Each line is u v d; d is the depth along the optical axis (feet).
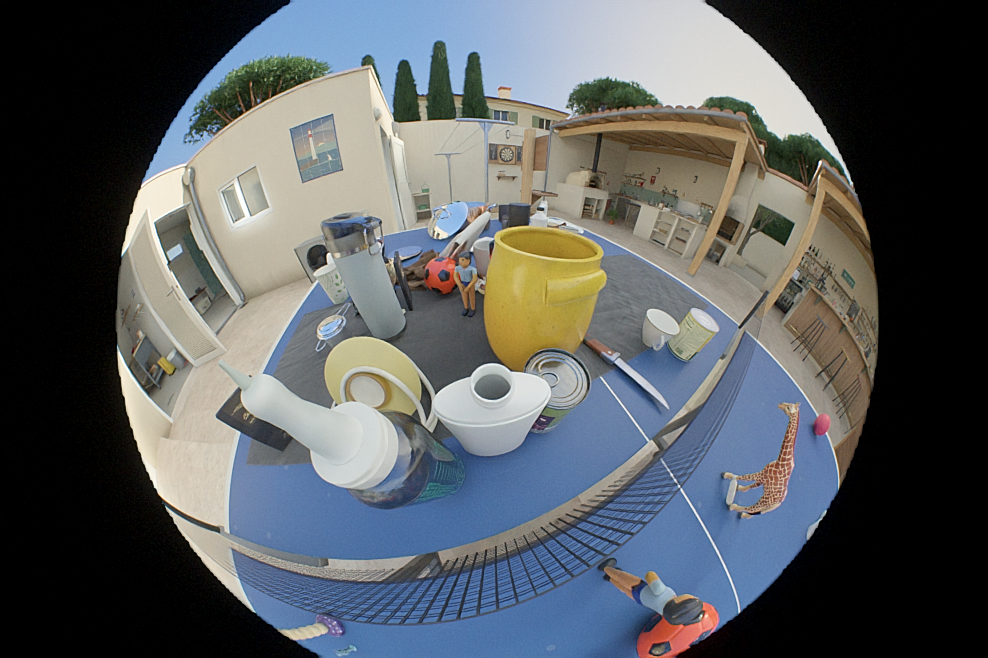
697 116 3.845
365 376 0.651
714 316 1.458
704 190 10.751
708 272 9.316
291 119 2.929
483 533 0.471
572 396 0.573
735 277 9.706
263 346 3.923
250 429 0.400
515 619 0.202
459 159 13.281
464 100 14.573
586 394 0.571
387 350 0.698
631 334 1.258
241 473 0.352
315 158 4.580
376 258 0.854
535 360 0.679
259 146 2.777
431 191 14.364
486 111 16.001
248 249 5.001
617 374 1.008
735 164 3.627
